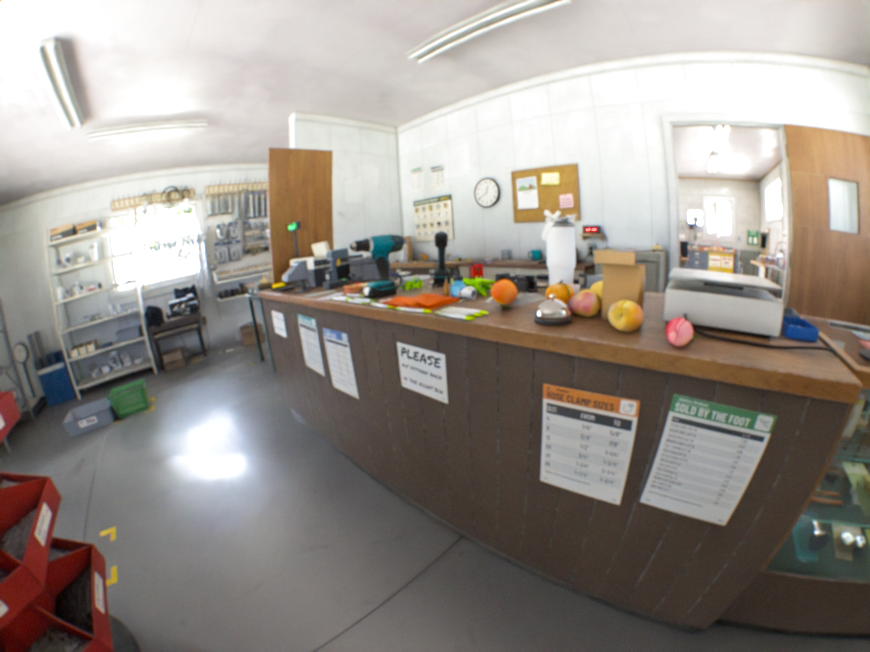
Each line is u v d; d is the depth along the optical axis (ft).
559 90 7.371
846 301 3.650
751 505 1.325
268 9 3.431
